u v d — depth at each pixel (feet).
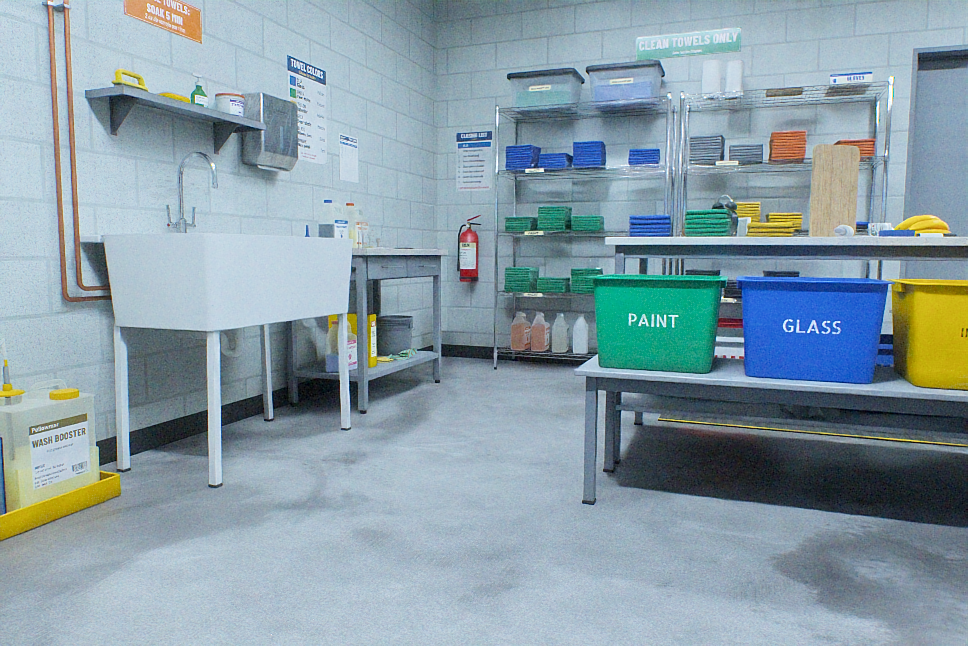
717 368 7.340
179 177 9.436
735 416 8.280
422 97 16.765
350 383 14.205
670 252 8.398
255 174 11.201
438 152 17.662
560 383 14.410
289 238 8.775
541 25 16.369
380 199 15.066
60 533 6.545
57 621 4.970
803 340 6.571
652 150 14.438
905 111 13.816
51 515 6.807
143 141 9.079
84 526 6.723
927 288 6.116
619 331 7.213
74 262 8.209
